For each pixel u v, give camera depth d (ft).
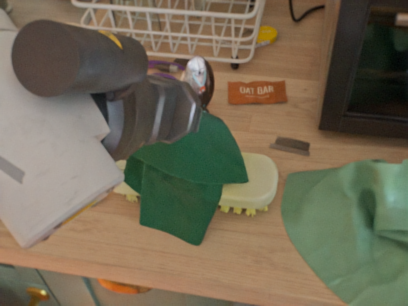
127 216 2.038
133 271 1.888
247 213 2.008
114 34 0.905
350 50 1.857
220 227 1.983
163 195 1.910
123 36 0.945
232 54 2.522
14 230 0.798
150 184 1.913
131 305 2.573
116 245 1.950
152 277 1.895
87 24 2.941
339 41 1.837
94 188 0.790
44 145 0.775
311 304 1.805
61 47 0.715
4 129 0.763
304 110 2.395
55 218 0.765
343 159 2.184
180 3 3.056
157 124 1.286
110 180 0.818
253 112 2.402
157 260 1.899
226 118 2.384
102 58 0.789
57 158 0.778
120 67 0.866
